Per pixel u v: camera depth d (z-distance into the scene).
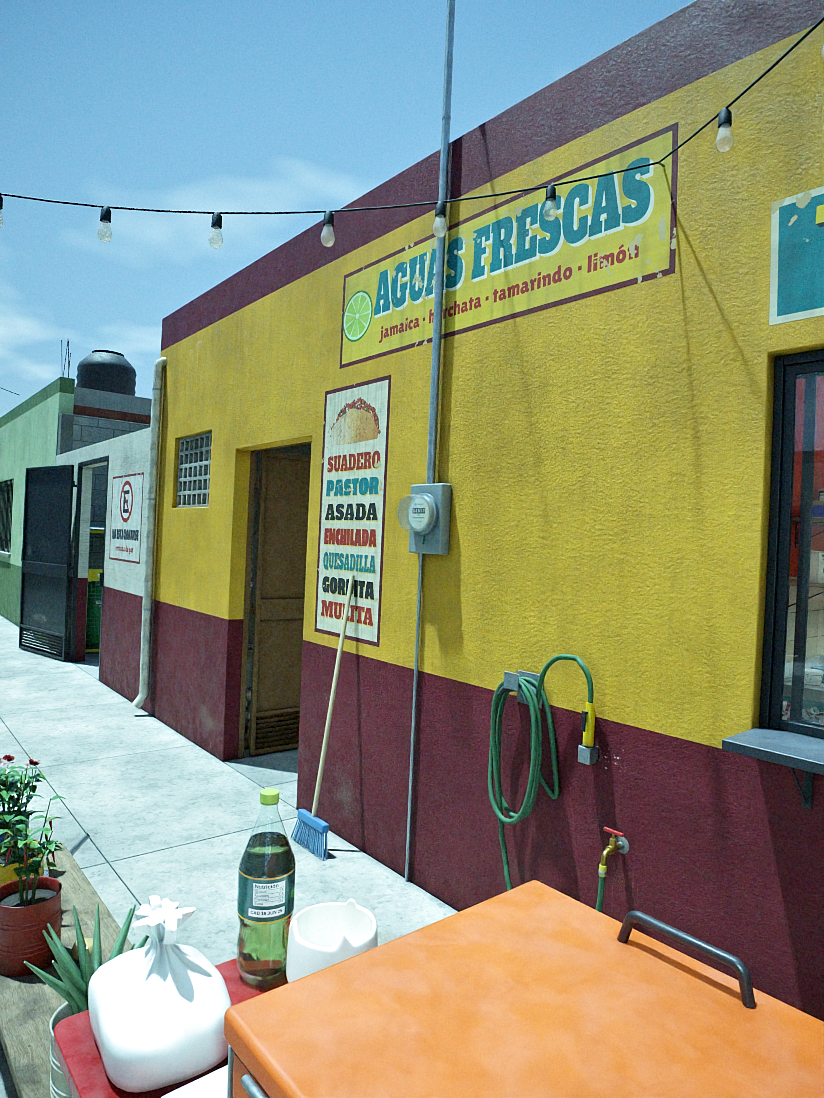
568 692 2.425
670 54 2.181
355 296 3.527
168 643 5.352
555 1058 0.553
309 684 3.742
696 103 2.109
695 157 2.110
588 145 2.427
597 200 2.392
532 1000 0.627
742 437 1.979
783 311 1.896
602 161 2.379
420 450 3.090
